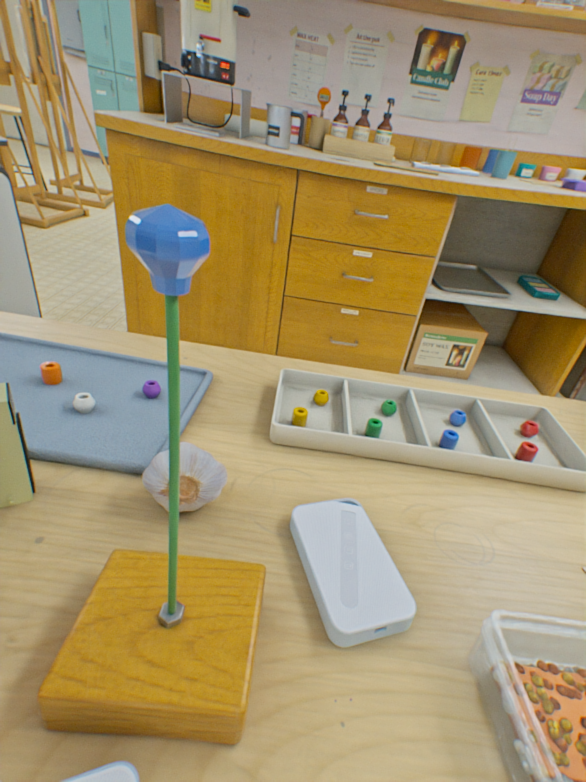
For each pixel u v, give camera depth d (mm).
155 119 1619
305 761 240
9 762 227
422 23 1790
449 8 1665
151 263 139
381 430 466
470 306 2335
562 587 356
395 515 389
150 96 1821
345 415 479
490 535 388
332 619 286
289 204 1569
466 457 440
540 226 2126
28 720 240
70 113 4127
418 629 306
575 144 1974
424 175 1499
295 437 437
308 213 1581
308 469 421
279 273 1697
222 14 1448
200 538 339
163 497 333
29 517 337
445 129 1953
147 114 1737
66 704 222
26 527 330
